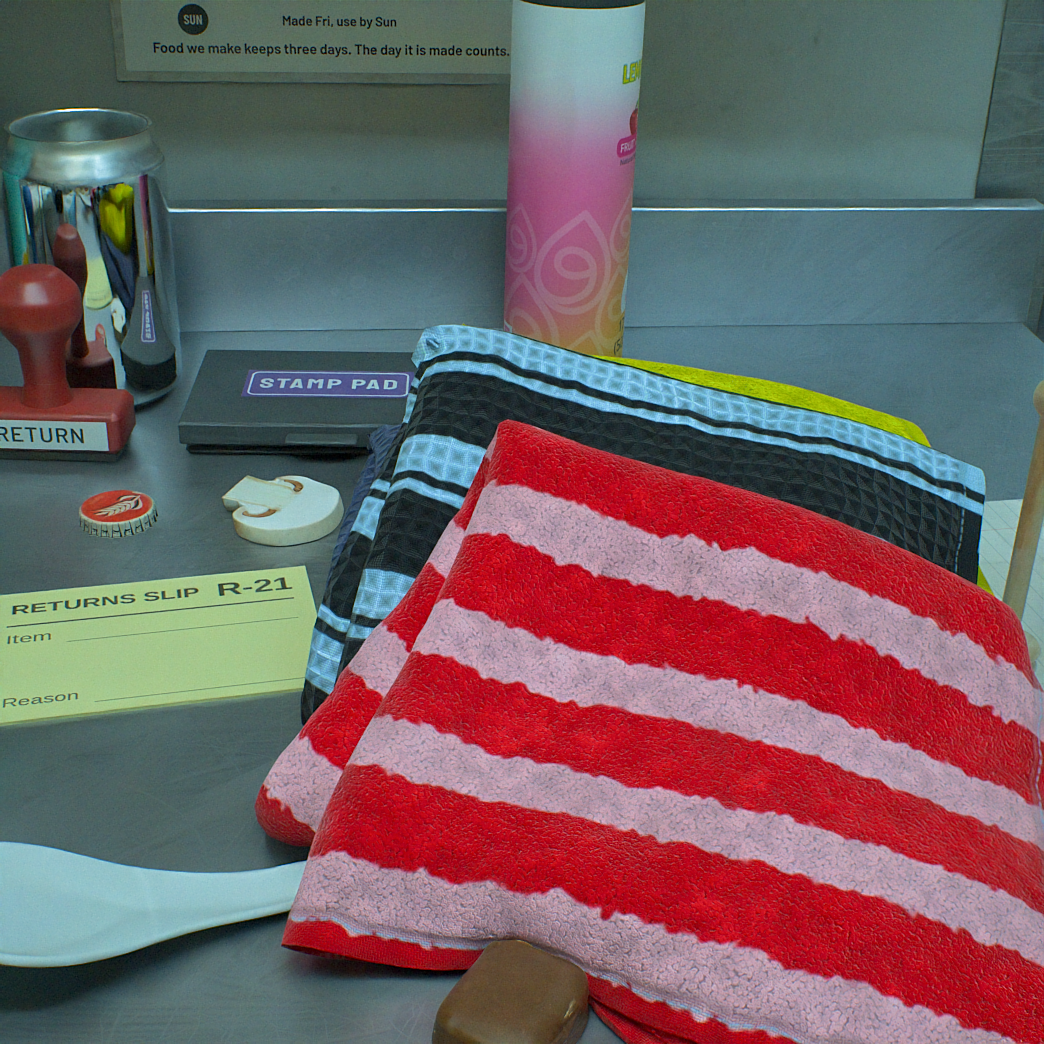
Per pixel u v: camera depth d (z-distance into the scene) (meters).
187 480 0.597
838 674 0.411
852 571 0.425
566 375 0.481
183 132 0.724
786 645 0.413
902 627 0.420
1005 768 0.415
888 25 0.737
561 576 0.423
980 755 0.414
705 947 0.351
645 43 0.728
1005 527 0.581
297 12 0.702
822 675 0.410
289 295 0.731
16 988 0.363
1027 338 0.761
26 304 0.573
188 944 0.378
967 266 0.762
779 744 0.395
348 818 0.371
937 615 0.427
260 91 0.719
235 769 0.439
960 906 0.369
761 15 0.728
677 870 0.363
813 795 0.384
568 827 0.372
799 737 0.398
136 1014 0.357
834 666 0.412
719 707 0.402
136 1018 0.356
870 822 0.382
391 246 0.725
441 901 0.366
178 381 0.682
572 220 0.631
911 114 0.759
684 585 0.422
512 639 0.413
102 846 0.409
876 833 0.379
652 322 0.757
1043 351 0.746
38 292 0.575
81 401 0.606
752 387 0.569
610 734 0.398
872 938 0.356
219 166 0.733
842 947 0.353
